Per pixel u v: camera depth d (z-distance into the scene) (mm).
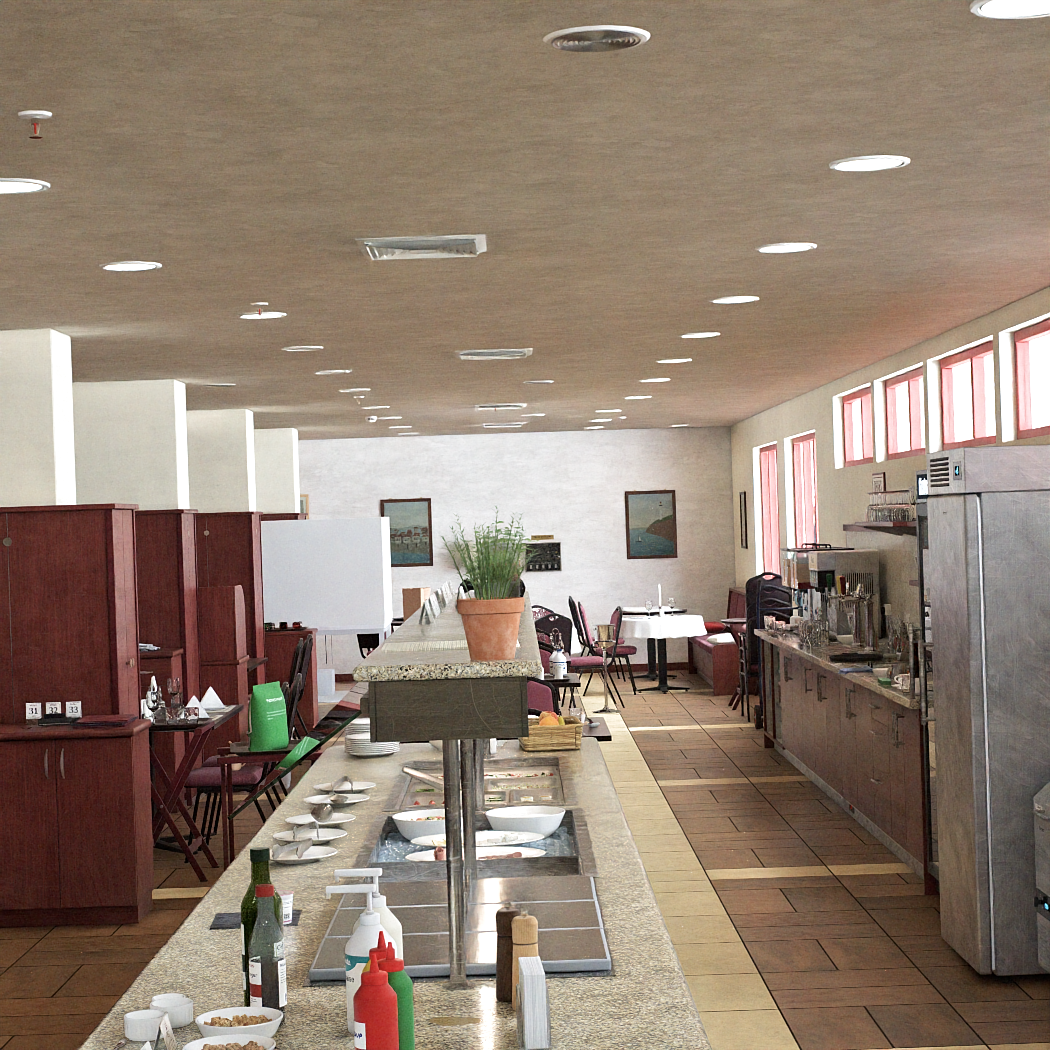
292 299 9290
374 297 9322
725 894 9974
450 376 14549
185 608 13916
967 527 7881
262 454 21300
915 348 13136
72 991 8329
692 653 23820
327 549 18784
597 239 7626
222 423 17600
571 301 9781
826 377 16052
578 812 6396
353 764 7903
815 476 18272
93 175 5898
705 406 19799
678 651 24438
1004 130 5670
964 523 7890
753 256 8289
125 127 5216
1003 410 10881
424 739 4026
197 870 10833
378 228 7152
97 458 13901
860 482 15398
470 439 24411
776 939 8885
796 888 10068
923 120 5485
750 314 10722
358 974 3691
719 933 9053
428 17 4186
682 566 24433
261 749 9540
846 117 5407
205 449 17601
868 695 11184
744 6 4183
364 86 4826
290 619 18782
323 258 7903
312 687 18160
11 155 5544
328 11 4110
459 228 7219
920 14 4299
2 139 5317
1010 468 7880
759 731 17321
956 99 5215
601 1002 3891
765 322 11204
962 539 7932
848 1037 7194
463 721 4026
